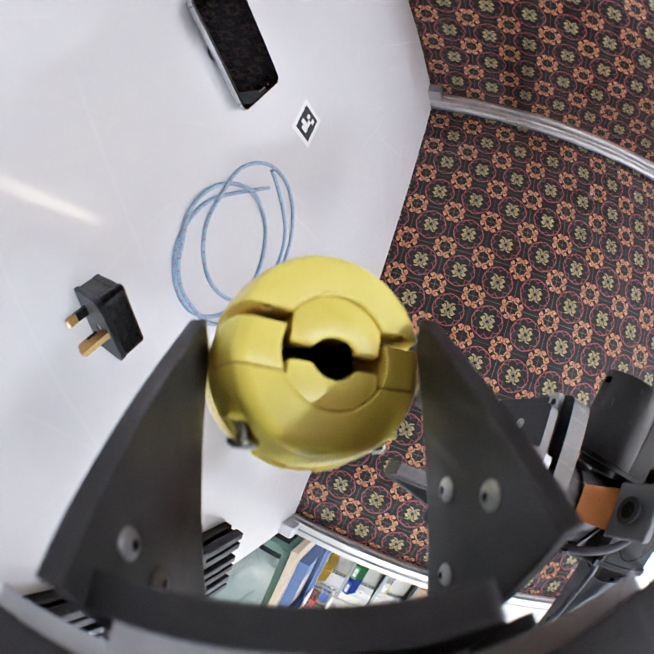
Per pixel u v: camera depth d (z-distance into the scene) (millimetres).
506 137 769
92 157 179
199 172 276
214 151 281
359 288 95
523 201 739
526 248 726
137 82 180
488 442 54
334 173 492
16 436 169
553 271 694
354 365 107
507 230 748
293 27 288
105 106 168
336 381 85
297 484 781
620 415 154
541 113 688
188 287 313
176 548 57
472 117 812
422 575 658
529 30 430
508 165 761
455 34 558
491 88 699
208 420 400
